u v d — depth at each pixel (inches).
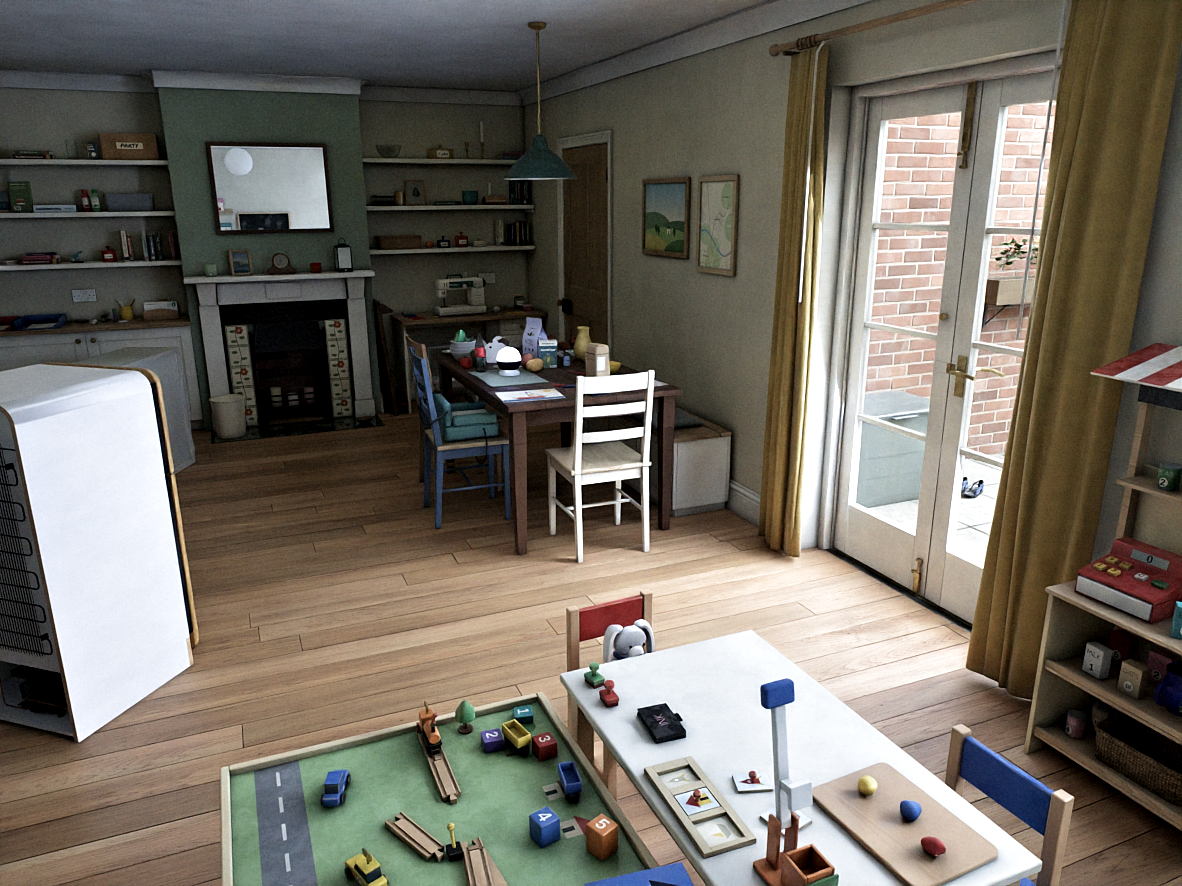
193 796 96.78
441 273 278.19
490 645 128.98
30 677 108.71
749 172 164.19
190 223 233.68
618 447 167.88
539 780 72.17
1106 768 95.63
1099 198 94.48
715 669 81.55
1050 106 97.45
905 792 63.90
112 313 244.29
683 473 177.14
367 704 114.16
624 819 66.69
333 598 144.60
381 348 262.25
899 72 126.24
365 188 262.37
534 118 267.11
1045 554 106.28
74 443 102.27
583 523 176.96
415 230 271.45
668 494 170.80
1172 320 93.90
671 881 54.53
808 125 138.53
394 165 263.96
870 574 154.29
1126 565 93.81
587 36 178.38
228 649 128.37
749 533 171.13
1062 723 103.80
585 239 241.12
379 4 147.68
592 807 68.93
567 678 80.19
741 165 166.38
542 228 271.79
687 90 181.58
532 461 218.71
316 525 176.82
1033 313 103.49
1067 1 100.86
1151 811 89.58
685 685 78.92
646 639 94.67
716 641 86.68
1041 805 66.30
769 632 132.33
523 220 284.36
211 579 152.01
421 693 116.62
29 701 109.69
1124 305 95.07
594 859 63.52
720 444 178.93
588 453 164.09
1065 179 97.75
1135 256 93.59
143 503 113.03
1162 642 85.34
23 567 102.30
